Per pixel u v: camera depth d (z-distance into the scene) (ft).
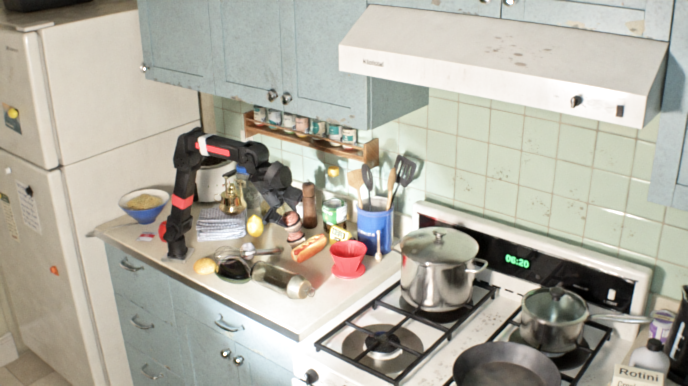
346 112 6.190
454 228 6.762
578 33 4.583
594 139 5.849
